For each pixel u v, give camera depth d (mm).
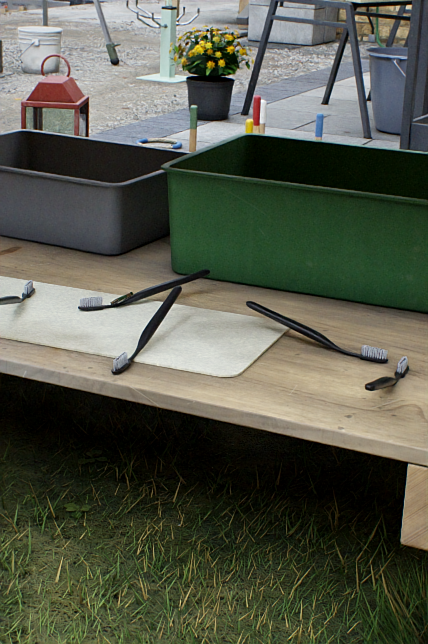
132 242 1798
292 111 4687
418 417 1251
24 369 1358
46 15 6226
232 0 10038
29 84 5105
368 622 1334
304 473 1681
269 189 1599
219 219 1642
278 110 4697
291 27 6980
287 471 1685
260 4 7020
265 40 4413
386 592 1393
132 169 2015
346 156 1865
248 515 1559
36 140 2092
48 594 1364
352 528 1535
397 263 1563
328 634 1310
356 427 1221
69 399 1897
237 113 4604
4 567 1406
